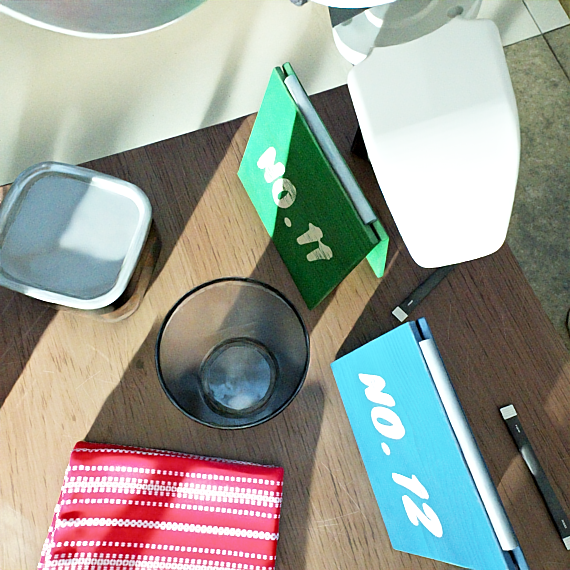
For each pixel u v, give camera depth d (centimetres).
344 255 38.1
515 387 46.0
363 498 42.7
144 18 11.3
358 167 50.9
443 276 47.7
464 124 18.7
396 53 20.8
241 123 51.4
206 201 48.8
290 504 42.2
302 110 36.7
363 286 47.6
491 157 18.7
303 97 36.6
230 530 40.3
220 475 40.8
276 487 41.0
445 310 47.5
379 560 41.5
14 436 42.2
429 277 47.8
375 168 19.7
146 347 44.8
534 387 46.1
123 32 11.8
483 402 45.5
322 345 45.8
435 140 18.9
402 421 36.3
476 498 30.8
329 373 45.2
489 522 30.4
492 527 30.3
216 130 50.9
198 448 42.8
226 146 50.6
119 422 43.0
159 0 10.8
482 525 30.8
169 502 40.6
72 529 39.2
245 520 40.5
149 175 49.2
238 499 40.7
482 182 19.3
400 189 19.6
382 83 20.5
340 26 23.5
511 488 43.7
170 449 42.7
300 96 36.7
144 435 42.8
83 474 39.8
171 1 11.1
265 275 47.3
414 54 20.5
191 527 40.3
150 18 11.4
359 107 20.6
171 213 48.3
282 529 41.6
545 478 43.5
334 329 46.3
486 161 18.8
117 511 40.2
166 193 48.8
